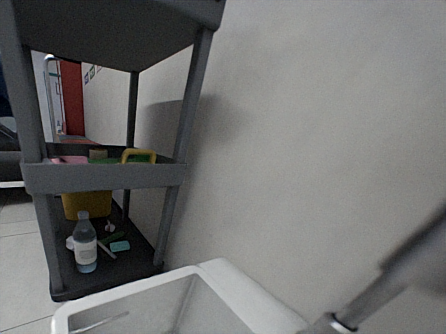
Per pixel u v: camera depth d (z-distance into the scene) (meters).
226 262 0.496
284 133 0.351
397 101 0.233
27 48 0.535
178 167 0.491
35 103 0.605
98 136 1.771
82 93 2.235
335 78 0.280
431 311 0.230
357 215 0.277
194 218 0.624
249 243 0.447
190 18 0.339
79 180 0.394
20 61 0.277
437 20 0.203
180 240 0.717
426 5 0.208
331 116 0.289
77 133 2.431
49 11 0.358
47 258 0.475
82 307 0.338
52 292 0.549
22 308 0.642
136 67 0.637
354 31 0.258
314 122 0.309
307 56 0.306
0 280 0.744
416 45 0.216
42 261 0.865
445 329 0.222
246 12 0.386
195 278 0.456
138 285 0.397
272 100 0.362
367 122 0.257
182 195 0.669
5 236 1.020
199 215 0.599
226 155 0.476
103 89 1.417
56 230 0.871
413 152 0.227
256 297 0.395
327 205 0.307
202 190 0.572
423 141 0.220
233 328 0.365
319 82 0.297
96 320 0.369
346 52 0.267
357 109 0.264
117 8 0.330
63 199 0.922
